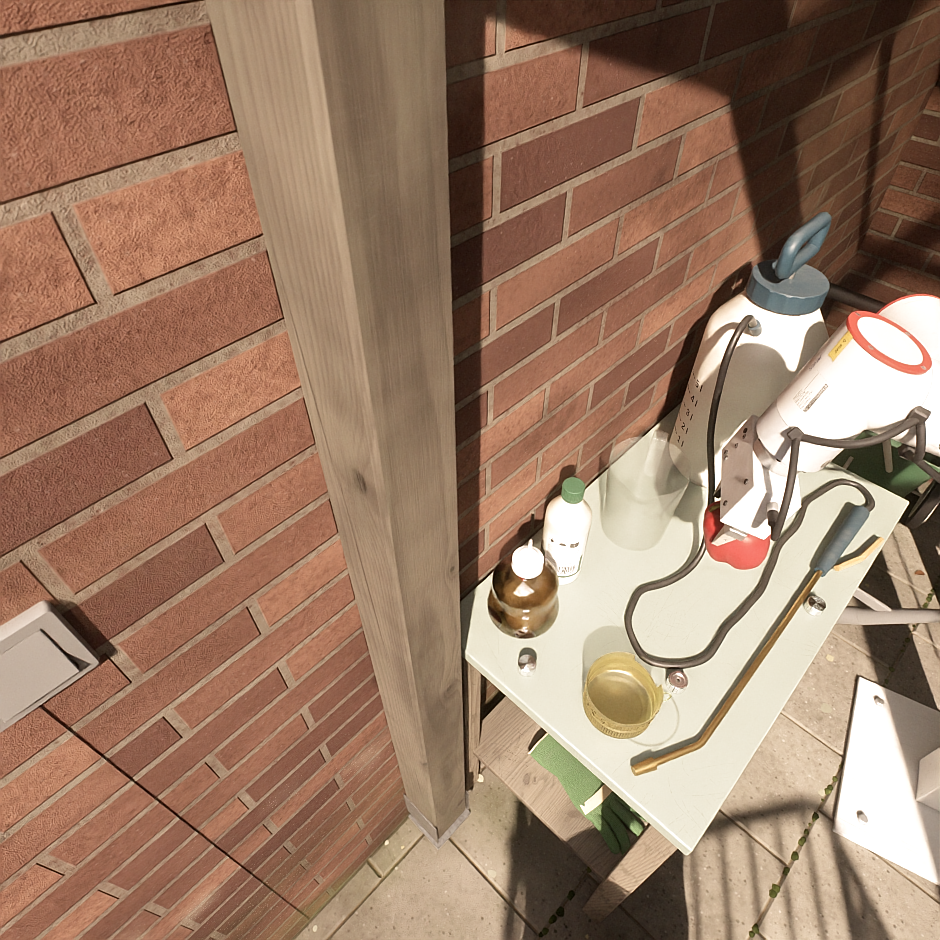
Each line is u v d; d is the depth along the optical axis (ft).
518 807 4.495
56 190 1.001
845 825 4.355
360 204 1.090
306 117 0.974
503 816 4.455
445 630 2.384
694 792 2.438
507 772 3.986
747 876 4.190
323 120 0.965
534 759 4.040
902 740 4.753
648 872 2.826
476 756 4.087
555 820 3.794
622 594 3.055
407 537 1.809
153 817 2.115
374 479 1.571
